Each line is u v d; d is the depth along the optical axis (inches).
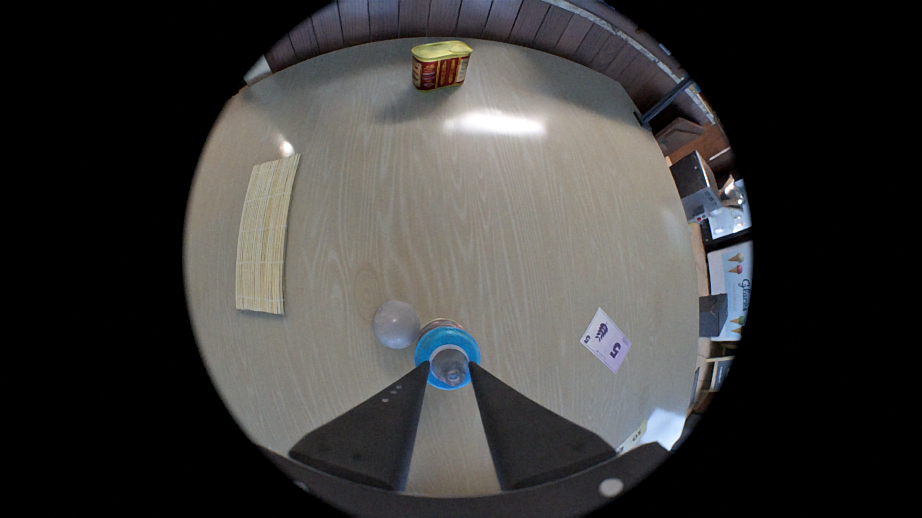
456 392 9.74
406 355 9.72
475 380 4.80
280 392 7.70
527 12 14.38
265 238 8.97
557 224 12.34
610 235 13.02
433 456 8.67
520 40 19.48
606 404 10.82
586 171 13.69
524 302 11.16
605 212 13.30
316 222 10.05
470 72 13.97
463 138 12.40
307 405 7.98
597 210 13.18
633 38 13.80
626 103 18.30
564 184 13.03
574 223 12.59
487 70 14.36
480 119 12.94
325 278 9.67
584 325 11.52
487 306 10.81
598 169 14.02
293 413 7.58
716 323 33.72
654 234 14.19
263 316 8.44
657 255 13.85
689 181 31.75
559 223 12.38
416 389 4.00
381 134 11.60
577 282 11.91
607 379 11.16
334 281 9.74
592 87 17.12
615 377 11.28
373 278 10.14
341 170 10.79
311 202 10.17
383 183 11.06
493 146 12.63
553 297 11.48
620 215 13.59
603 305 11.98
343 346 9.22
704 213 31.50
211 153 8.62
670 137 23.19
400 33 16.61
